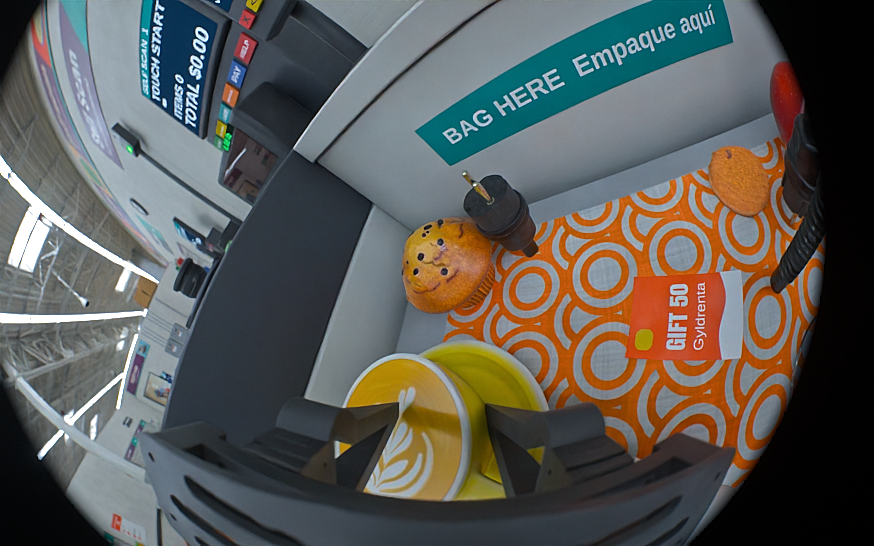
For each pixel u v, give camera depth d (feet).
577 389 0.373
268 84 1.208
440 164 0.775
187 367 0.452
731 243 0.205
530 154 0.644
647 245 0.394
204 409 0.438
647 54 0.282
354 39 0.830
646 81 0.333
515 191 0.556
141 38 0.851
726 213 0.229
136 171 4.114
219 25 0.896
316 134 0.762
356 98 0.621
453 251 0.597
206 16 0.830
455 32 0.432
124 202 7.449
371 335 0.872
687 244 0.307
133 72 1.646
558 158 0.621
